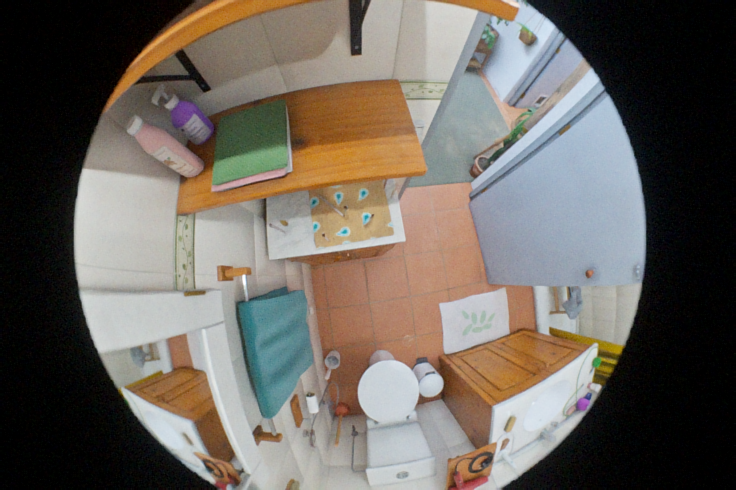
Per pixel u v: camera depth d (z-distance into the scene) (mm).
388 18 255
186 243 384
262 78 347
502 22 1292
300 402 834
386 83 400
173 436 113
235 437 214
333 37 287
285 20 232
